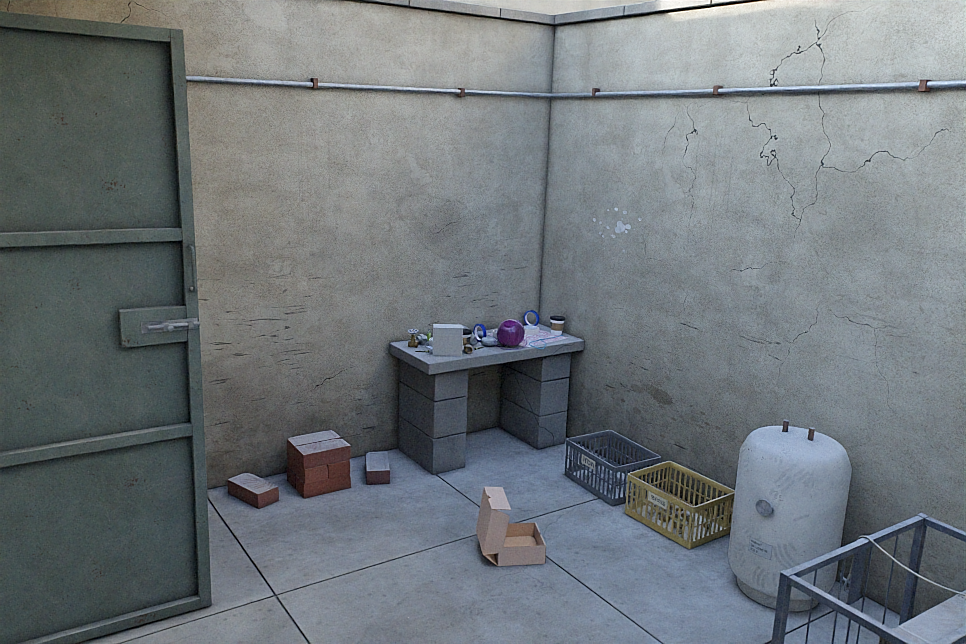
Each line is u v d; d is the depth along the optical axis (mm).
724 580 3289
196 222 3591
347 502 3819
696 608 3090
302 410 4080
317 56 3730
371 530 3569
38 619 2703
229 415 3872
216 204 3622
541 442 4515
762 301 3470
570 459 4144
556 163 4525
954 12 2730
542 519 3727
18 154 2380
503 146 4407
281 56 3640
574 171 4404
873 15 2954
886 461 3083
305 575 3206
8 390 2503
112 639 2793
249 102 3605
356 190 3982
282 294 3886
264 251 3790
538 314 4809
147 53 2496
